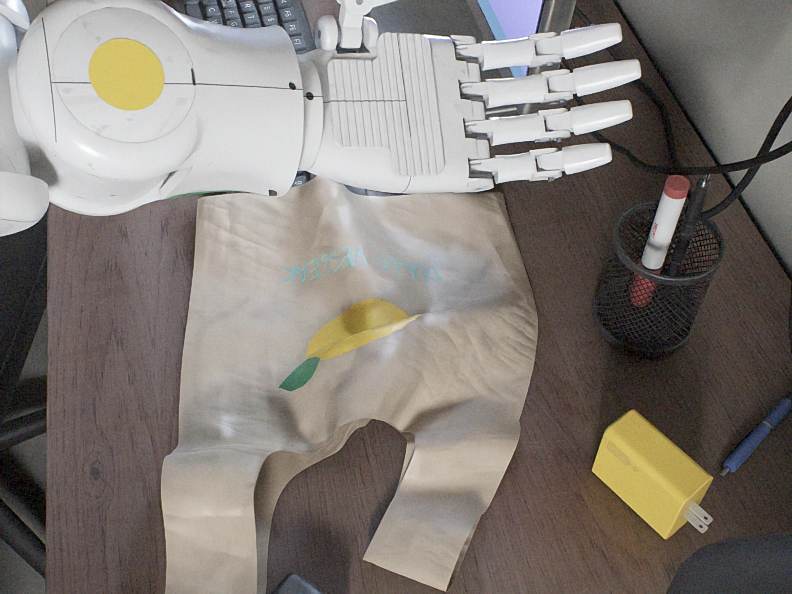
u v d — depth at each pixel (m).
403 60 0.465
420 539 0.650
